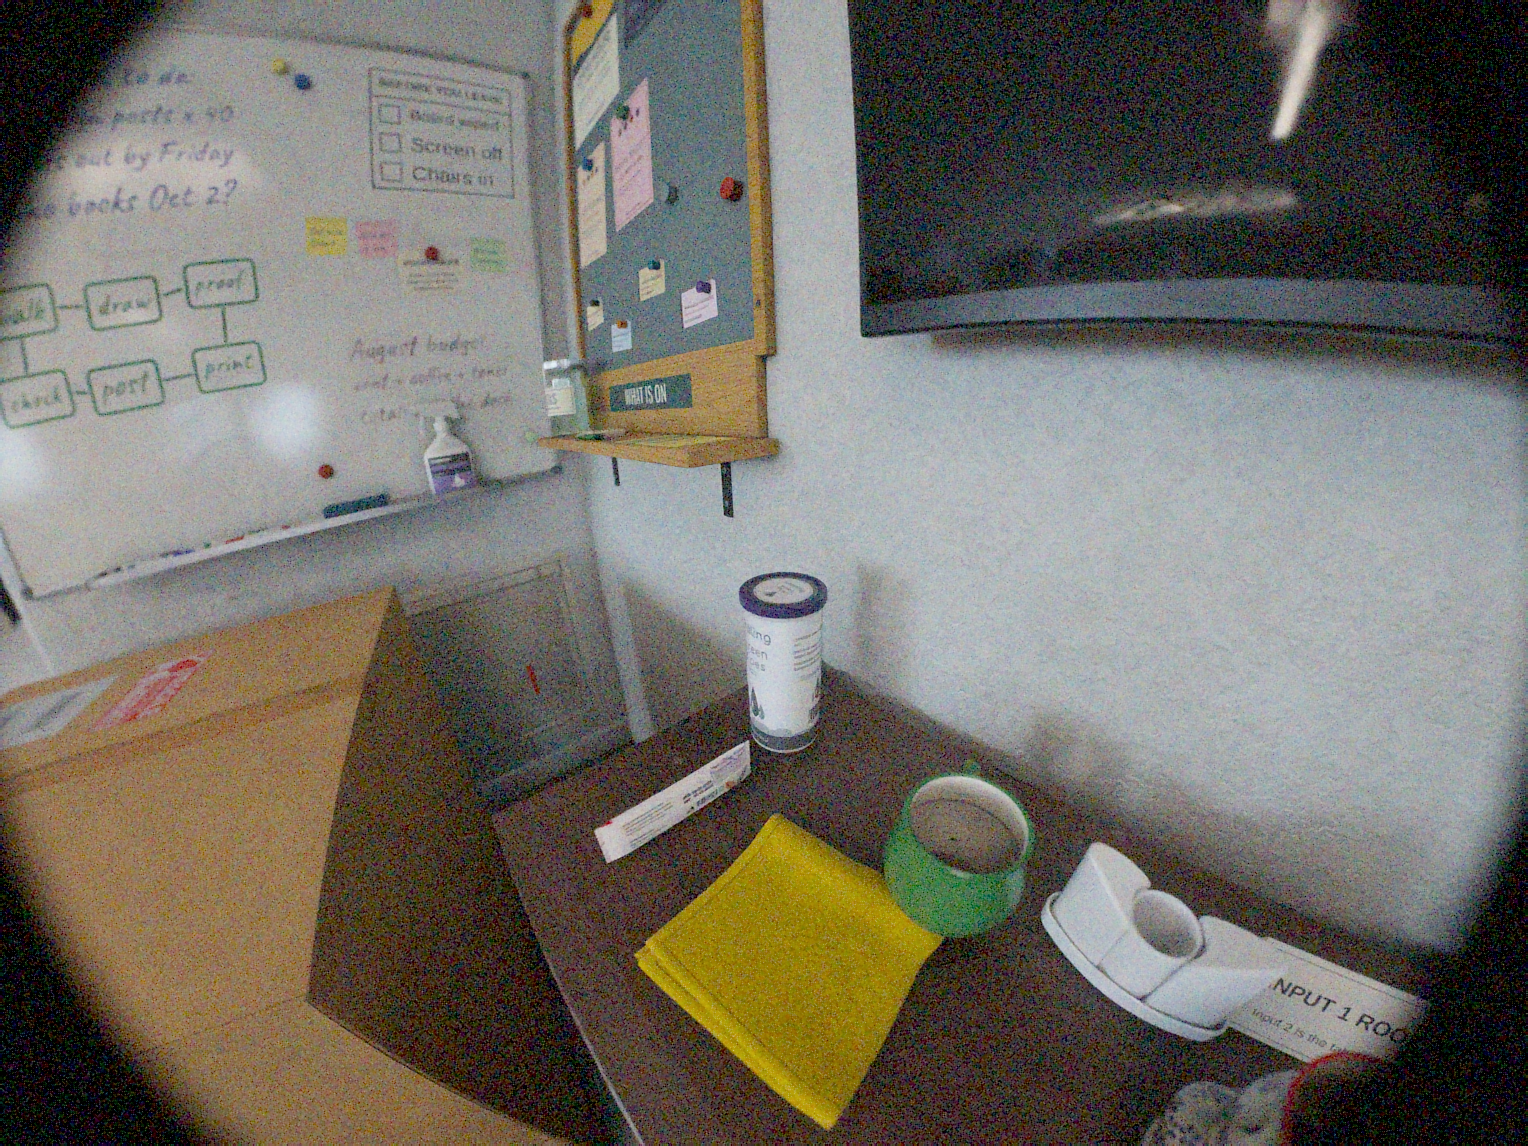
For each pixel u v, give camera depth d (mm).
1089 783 326
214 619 592
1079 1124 121
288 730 345
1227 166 122
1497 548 103
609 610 1200
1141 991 161
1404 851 141
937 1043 173
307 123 484
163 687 380
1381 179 81
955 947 224
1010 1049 163
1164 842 277
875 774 376
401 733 511
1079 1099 132
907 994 202
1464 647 119
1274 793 210
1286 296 124
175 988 121
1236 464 207
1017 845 235
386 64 526
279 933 171
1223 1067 120
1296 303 121
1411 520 136
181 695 371
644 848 311
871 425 421
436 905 381
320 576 725
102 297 358
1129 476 261
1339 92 79
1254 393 190
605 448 600
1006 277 219
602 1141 417
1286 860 202
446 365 798
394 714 509
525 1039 408
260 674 433
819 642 384
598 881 282
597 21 555
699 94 443
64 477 372
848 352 416
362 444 725
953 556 390
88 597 426
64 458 368
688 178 505
